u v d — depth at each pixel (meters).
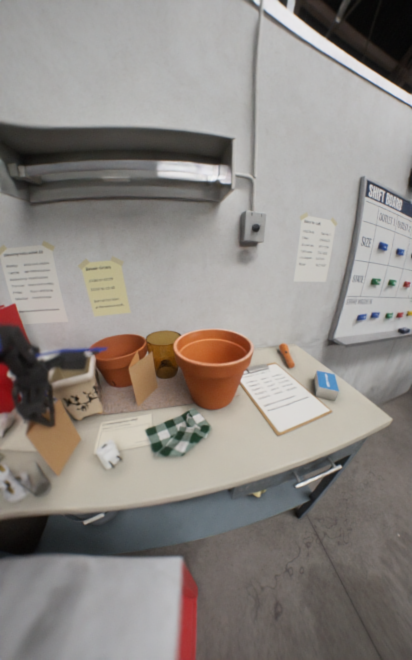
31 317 0.624
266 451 0.422
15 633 0.159
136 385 0.525
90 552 0.560
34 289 0.589
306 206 0.702
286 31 0.427
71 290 0.629
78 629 0.157
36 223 0.510
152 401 0.571
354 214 0.763
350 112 0.555
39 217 0.505
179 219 0.623
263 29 0.414
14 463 0.338
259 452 0.420
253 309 0.847
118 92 0.408
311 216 0.725
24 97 0.369
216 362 0.655
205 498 0.815
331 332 1.022
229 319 0.838
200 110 0.481
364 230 0.785
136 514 0.728
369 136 0.610
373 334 1.094
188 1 0.370
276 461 0.397
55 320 0.654
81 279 0.623
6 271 0.537
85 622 0.160
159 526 0.690
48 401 0.303
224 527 0.696
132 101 0.428
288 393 0.611
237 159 0.577
